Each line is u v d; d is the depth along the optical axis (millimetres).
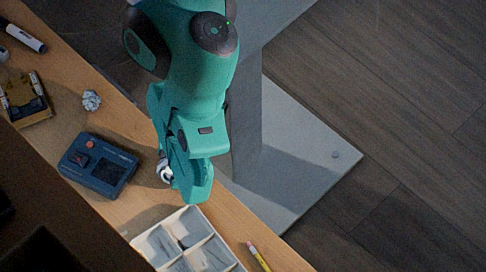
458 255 2353
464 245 2366
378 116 2553
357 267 2345
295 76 2620
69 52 1741
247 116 2266
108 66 2649
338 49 2661
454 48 2655
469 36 2675
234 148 2324
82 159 1594
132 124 1664
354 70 2626
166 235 1556
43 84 1708
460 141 2511
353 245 2374
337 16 2716
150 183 1607
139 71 2638
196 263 1531
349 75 2618
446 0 2738
